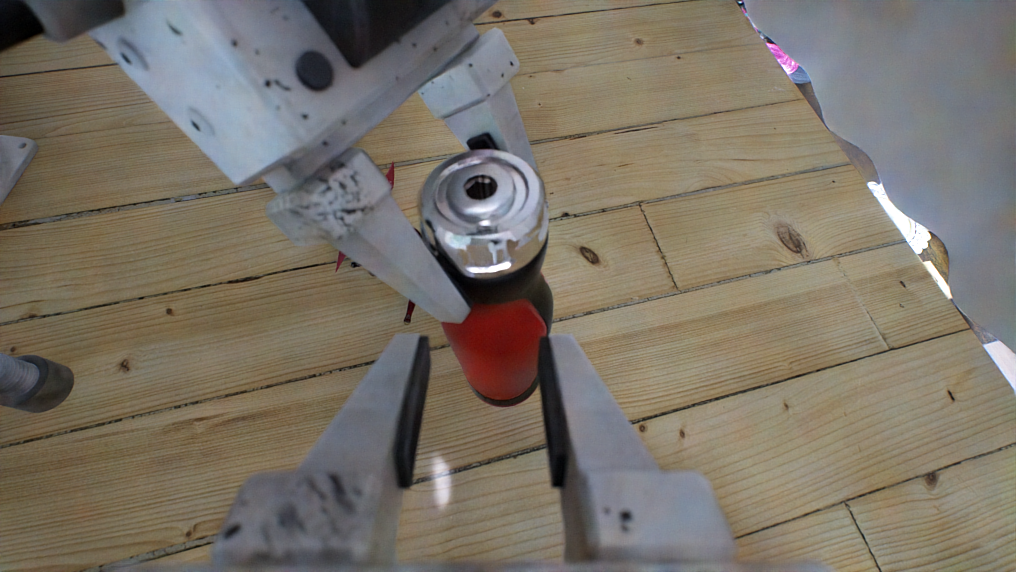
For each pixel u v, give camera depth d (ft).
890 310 1.170
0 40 0.220
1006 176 1.096
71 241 1.098
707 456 0.986
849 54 1.363
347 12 0.243
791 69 3.261
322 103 0.262
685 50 1.544
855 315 1.157
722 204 1.278
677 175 1.311
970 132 1.112
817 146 1.397
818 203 1.303
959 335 1.153
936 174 1.198
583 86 1.438
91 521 0.860
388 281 0.386
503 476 0.941
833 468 0.993
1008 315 1.106
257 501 0.186
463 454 0.954
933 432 1.042
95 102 1.281
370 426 0.236
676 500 0.190
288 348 1.024
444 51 0.375
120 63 0.307
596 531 0.179
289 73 0.250
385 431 0.233
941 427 1.048
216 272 1.089
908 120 1.268
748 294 1.162
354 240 0.337
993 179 1.117
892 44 1.217
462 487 0.927
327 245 1.140
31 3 0.221
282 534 0.175
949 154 1.161
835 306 1.164
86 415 0.937
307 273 1.104
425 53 0.310
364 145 1.281
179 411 0.952
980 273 1.138
